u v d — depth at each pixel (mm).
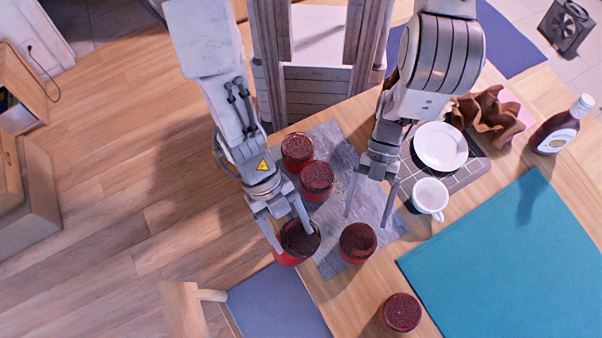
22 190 1356
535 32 2277
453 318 751
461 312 757
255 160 540
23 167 1430
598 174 1763
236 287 1056
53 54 1908
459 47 348
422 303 770
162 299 701
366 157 701
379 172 678
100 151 1776
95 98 1941
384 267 809
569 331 727
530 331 732
